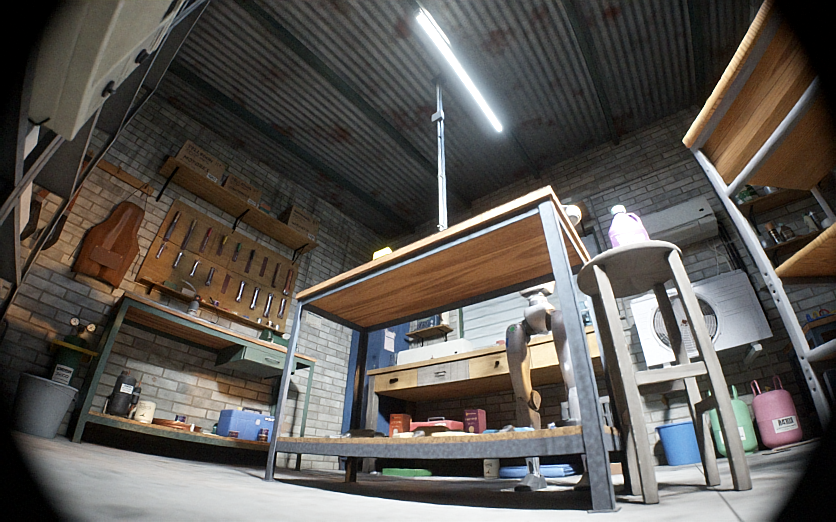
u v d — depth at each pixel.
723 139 0.841
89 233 2.044
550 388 2.737
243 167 3.391
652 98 2.924
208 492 0.713
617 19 2.307
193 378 2.403
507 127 3.186
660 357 1.996
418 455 0.902
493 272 1.415
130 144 2.482
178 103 2.867
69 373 1.652
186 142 2.635
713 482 0.684
